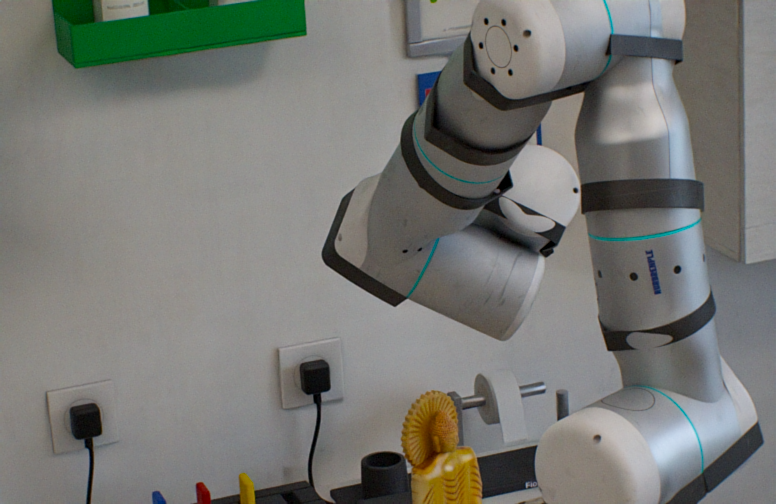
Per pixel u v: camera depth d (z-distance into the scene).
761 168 2.744
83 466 2.771
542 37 1.900
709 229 2.850
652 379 2.028
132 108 2.653
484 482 2.831
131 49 2.530
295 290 2.796
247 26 2.568
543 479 2.013
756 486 3.128
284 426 2.849
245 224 2.747
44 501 2.767
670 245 1.977
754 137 2.727
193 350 2.774
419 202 2.144
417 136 2.107
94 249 2.690
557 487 2.003
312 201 2.768
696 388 2.022
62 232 2.670
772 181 2.755
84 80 2.622
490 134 2.039
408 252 2.221
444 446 2.478
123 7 2.526
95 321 2.718
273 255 2.772
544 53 1.903
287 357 2.811
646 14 1.957
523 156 2.265
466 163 2.079
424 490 2.469
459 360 2.906
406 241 2.199
